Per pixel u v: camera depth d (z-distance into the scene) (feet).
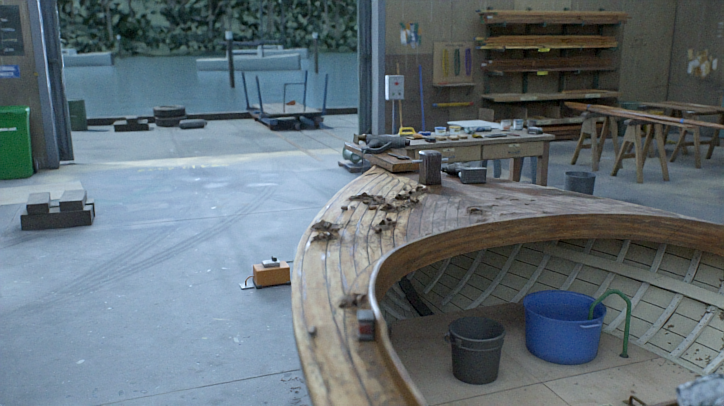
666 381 7.950
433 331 9.331
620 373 8.144
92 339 12.431
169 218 20.756
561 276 10.260
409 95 33.566
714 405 5.725
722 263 8.731
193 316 13.436
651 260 9.468
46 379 10.979
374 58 32.965
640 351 8.710
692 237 8.176
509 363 8.407
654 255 9.449
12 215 21.199
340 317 5.928
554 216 8.120
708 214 20.915
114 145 34.987
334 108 48.217
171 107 41.980
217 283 15.237
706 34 36.250
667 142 34.479
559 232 8.197
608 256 9.902
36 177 26.998
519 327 9.446
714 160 29.962
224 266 16.369
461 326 8.298
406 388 4.537
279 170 28.182
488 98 34.717
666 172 25.771
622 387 7.819
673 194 23.576
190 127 41.104
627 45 37.472
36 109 27.841
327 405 4.631
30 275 15.811
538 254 10.595
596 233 8.319
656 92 38.972
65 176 27.166
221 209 21.815
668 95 39.174
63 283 15.284
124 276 15.715
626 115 25.821
